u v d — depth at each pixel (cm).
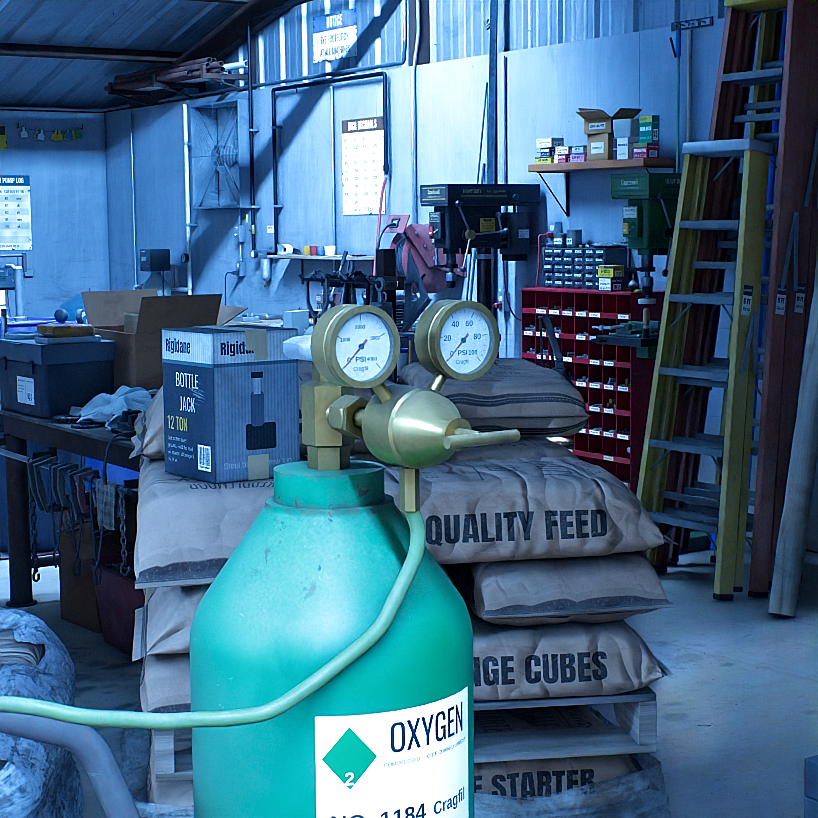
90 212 1370.1
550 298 846.5
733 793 436.3
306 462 135.8
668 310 691.9
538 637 331.5
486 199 868.0
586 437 839.8
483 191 866.5
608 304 812.5
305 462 135.8
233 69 1171.4
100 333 657.3
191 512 321.2
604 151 815.1
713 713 507.0
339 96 1058.5
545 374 406.6
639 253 744.4
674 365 695.0
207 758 128.9
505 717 364.1
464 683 130.4
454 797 129.5
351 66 1064.4
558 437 543.4
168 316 628.3
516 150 908.2
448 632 128.2
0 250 1330.5
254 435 330.5
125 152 1340.1
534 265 902.0
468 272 928.8
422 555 124.0
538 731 348.0
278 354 332.3
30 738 136.9
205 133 1222.3
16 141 1330.1
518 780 343.5
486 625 337.9
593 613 327.7
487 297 884.8
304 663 123.1
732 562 656.3
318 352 118.2
